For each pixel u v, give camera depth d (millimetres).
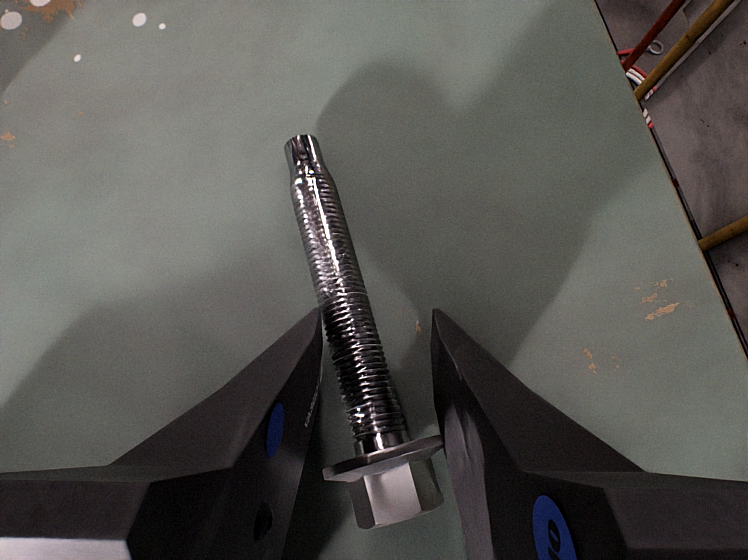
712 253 518
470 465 94
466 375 95
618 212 151
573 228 149
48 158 144
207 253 140
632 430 135
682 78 505
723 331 144
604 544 50
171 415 129
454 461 105
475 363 99
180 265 139
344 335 121
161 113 150
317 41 159
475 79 159
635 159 156
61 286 135
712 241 499
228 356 134
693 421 137
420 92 157
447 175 150
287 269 140
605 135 157
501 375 95
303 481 127
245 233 142
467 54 161
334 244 128
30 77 150
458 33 163
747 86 440
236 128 150
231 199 144
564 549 59
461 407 97
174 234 141
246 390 90
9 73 150
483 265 144
